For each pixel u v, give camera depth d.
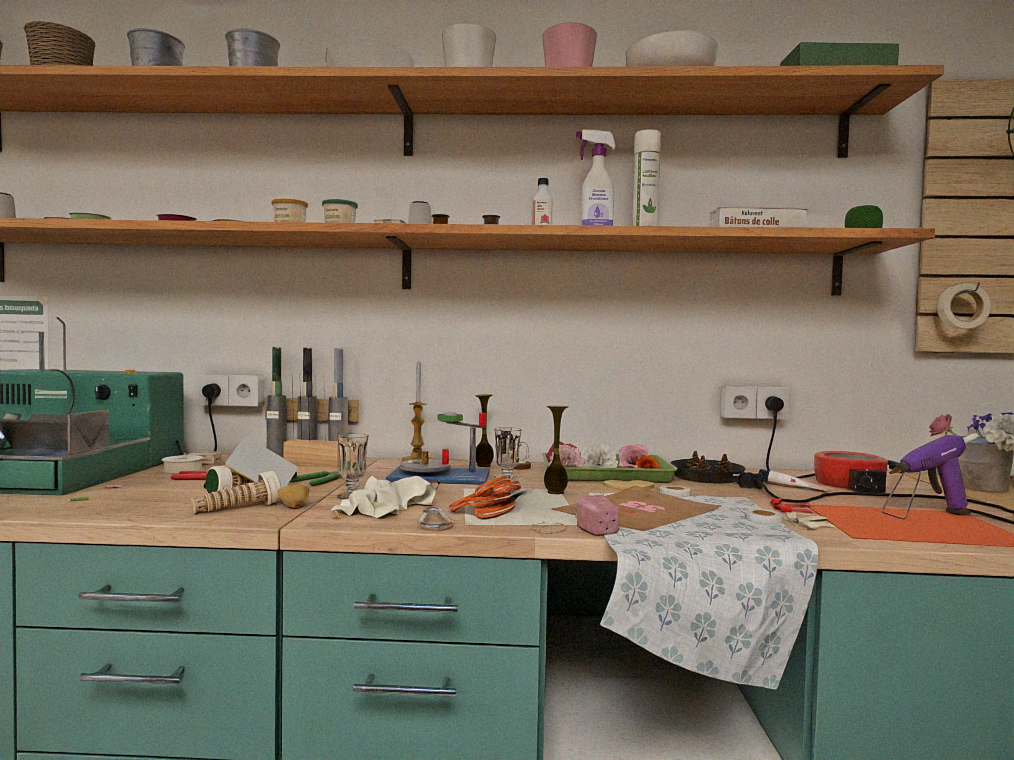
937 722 1.066
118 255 1.829
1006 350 1.696
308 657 1.113
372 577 1.101
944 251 1.692
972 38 1.694
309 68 1.531
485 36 1.584
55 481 1.384
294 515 1.190
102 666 1.131
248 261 1.812
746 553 1.048
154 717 1.131
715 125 1.734
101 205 1.825
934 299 1.699
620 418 1.782
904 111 1.710
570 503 1.323
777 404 1.686
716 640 0.980
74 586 1.127
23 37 1.814
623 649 1.600
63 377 1.604
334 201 1.613
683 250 1.725
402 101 1.665
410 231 1.537
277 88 1.612
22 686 1.140
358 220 1.792
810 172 1.728
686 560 1.007
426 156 1.775
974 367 1.731
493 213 1.773
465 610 1.096
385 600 1.102
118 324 1.838
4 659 1.139
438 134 1.771
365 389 1.813
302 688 1.116
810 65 1.539
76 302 1.841
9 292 1.849
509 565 1.089
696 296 1.757
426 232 1.535
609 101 1.651
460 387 1.799
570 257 1.769
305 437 1.758
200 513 1.193
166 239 1.717
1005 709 1.060
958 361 1.732
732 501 1.365
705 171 1.741
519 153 1.763
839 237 1.492
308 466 1.668
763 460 1.768
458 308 1.790
